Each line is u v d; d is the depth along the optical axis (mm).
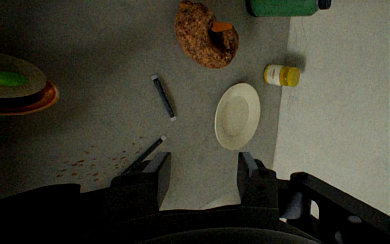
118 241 53
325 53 883
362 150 852
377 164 832
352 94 850
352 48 835
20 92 334
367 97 826
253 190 86
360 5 811
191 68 577
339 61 861
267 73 820
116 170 480
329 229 95
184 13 484
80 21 404
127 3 446
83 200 95
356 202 95
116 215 67
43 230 88
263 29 793
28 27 375
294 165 994
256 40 771
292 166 999
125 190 80
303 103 946
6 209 84
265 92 873
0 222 79
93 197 97
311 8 619
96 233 56
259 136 894
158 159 129
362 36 816
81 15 404
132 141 492
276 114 975
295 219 114
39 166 404
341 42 852
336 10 851
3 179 390
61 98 401
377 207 847
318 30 889
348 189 891
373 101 818
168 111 540
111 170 473
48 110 395
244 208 68
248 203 76
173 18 517
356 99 845
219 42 567
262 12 688
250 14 716
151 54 491
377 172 835
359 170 864
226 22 647
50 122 399
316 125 928
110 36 432
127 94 467
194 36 488
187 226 73
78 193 94
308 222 114
